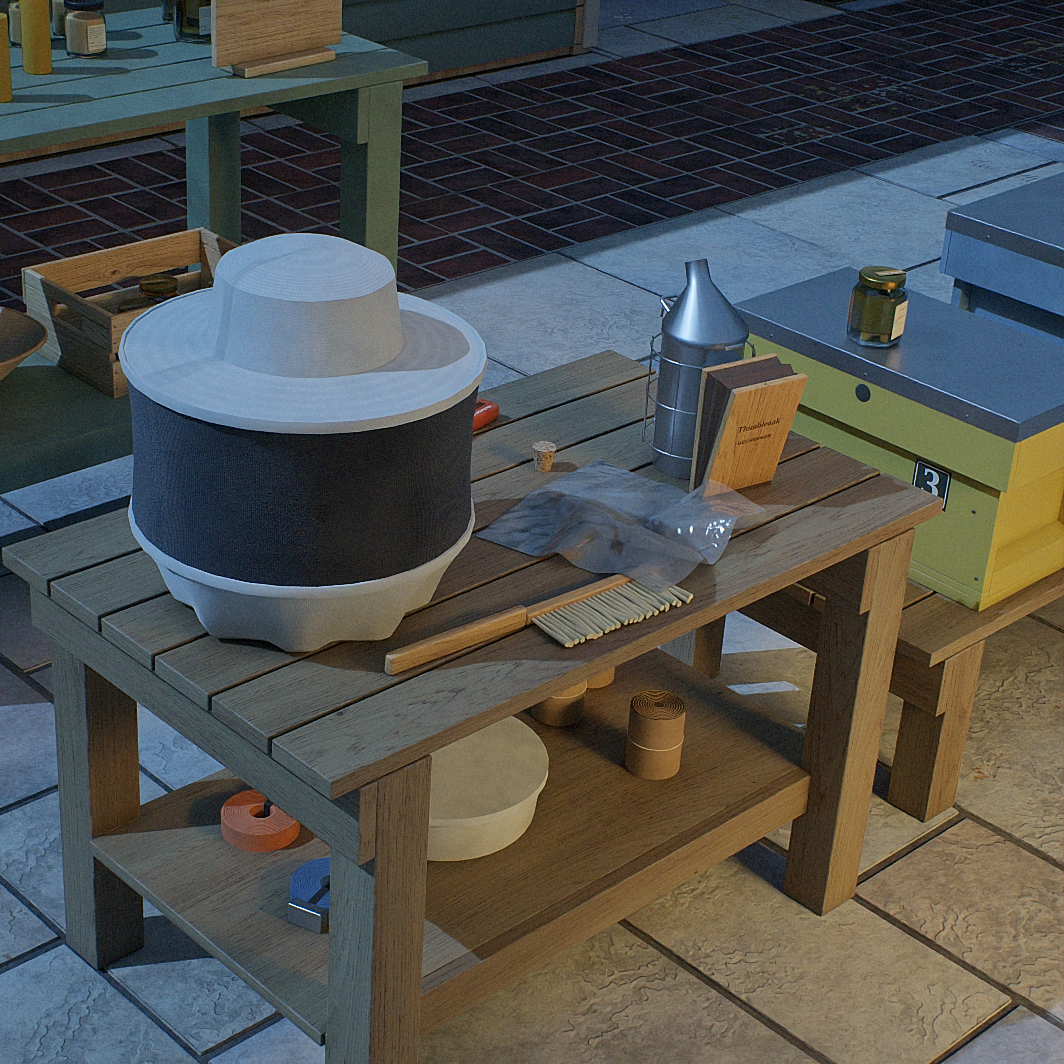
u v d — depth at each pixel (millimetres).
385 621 2111
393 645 2136
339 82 3199
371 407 1967
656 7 7080
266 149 5431
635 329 4488
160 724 3017
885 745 3091
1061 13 7363
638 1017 2520
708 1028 2511
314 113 3326
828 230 5146
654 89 6178
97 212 4923
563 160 5520
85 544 2285
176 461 2003
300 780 2017
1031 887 2804
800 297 3036
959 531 2834
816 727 2619
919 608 2851
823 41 6814
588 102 6012
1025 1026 2552
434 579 2171
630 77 6277
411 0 5919
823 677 2585
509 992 2545
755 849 2838
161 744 2972
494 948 2306
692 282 2463
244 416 1932
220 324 2024
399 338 2067
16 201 4956
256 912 2336
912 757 2897
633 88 6174
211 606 2078
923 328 2957
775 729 2740
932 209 5342
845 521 2453
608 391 2747
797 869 2721
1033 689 3259
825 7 7234
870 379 2844
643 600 2240
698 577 2307
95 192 5048
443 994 2257
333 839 2004
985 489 2782
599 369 2810
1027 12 7346
